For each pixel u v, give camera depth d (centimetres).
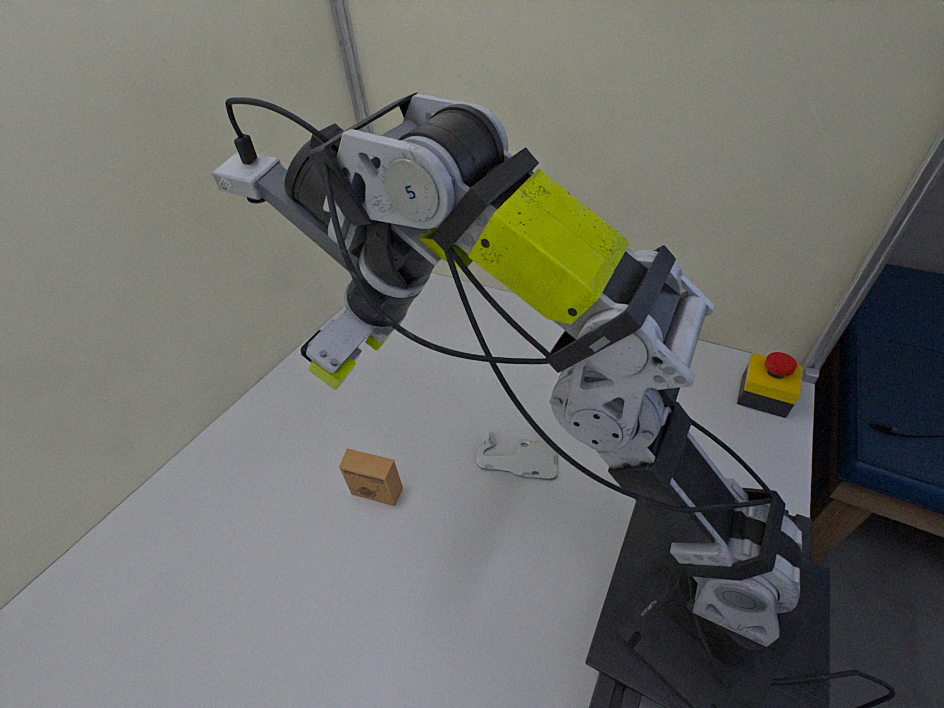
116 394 63.6
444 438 72.9
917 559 132.3
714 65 58.8
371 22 76.3
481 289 29.9
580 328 28.9
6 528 56.8
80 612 57.7
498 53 70.0
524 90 71.7
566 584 56.0
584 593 55.2
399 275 33.5
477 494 65.5
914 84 51.5
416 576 58.0
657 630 47.0
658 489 34.9
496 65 71.3
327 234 36.1
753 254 70.9
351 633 53.8
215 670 52.1
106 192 55.9
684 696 43.0
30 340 53.5
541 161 77.6
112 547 63.6
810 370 75.2
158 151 59.6
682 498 34.8
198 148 63.9
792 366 68.0
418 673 50.5
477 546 60.1
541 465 67.5
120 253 59.1
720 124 62.4
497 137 28.8
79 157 52.7
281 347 87.5
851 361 122.2
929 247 144.9
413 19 72.8
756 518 38.2
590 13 61.5
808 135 58.7
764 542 35.5
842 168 59.2
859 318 132.6
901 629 120.4
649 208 74.0
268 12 67.1
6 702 51.3
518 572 57.4
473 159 27.2
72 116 51.1
